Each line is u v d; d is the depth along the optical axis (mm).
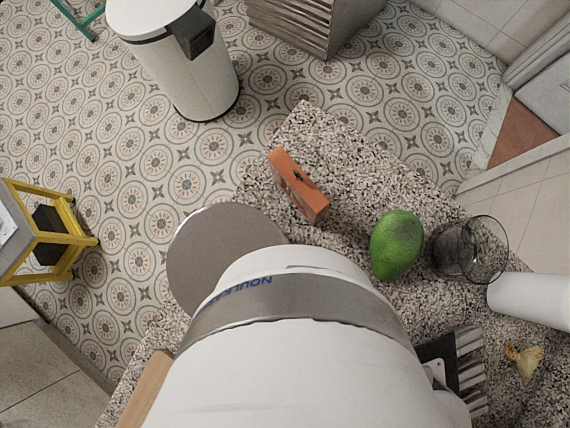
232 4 1423
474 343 327
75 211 1316
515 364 349
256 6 1187
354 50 1366
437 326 361
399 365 51
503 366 349
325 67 1357
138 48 727
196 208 1300
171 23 661
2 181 861
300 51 1370
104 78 1396
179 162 1323
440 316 362
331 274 79
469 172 1290
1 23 1473
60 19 1462
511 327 355
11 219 824
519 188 736
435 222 375
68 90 1400
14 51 1446
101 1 1467
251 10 1248
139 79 1383
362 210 378
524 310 268
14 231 820
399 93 1336
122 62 1403
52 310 1265
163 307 371
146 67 862
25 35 1457
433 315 362
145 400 342
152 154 1332
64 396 904
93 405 959
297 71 1357
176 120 1346
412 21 1389
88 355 1238
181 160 1324
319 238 376
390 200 379
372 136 1315
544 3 1016
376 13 1384
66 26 1454
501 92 1334
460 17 1294
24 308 1128
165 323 369
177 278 214
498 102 1327
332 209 379
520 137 1305
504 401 343
